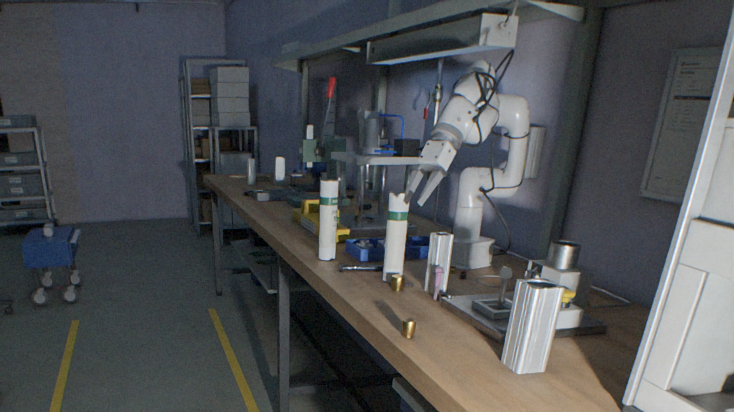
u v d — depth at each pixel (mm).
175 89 6571
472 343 1136
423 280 1543
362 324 1290
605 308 1348
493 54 1817
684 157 1203
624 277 1429
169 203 7186
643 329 1221
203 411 2689
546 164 1655
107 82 6357
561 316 1144
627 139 1354
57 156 6597
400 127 2541
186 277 4761
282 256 1957
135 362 3196
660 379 800
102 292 4392
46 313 3955
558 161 1545
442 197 2269
